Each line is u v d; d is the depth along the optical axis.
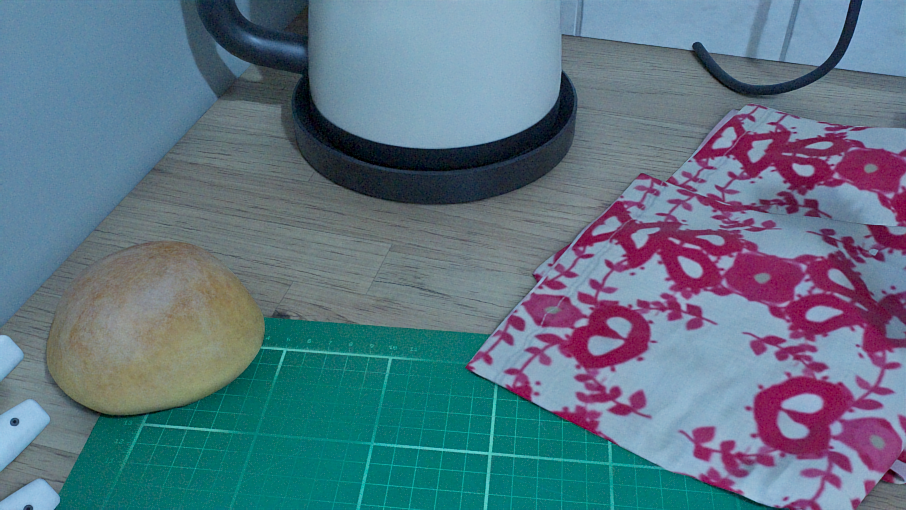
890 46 0.614
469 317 0.436
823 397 0.378
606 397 0.389
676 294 0.438
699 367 0.397
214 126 0.570
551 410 0.385
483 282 0.456
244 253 0.472
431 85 0.470
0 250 0.420
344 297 0.446
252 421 0.381
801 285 0.431
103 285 0.364
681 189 0.514
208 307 0.366
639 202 0.506
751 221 0.485
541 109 0.513
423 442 0.373
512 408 0.387
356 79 0.481
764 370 0.393
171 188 0.517
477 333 0.423
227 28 0.508
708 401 0.383
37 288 0.451
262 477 0.359
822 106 0.594
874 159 0.506
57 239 0.459
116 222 0.492
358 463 0.364
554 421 0.382
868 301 0.421
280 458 0.366
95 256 0.470
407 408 0.387
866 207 0.490
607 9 0.651
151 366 0.352
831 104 0.596
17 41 0.407
